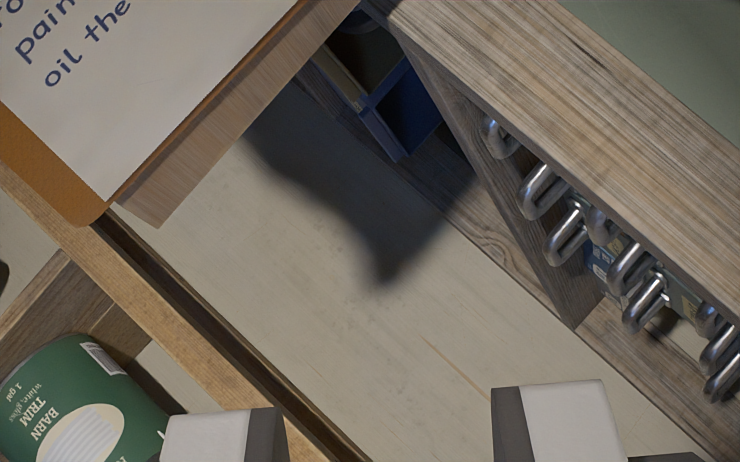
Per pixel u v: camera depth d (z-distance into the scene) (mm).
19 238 1993
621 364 1689
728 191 752
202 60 661
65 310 1686
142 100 647
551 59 785
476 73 795
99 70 605
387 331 1845
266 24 681
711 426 1654
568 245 1286
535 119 783
